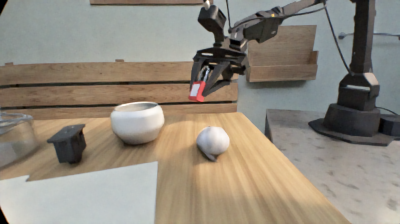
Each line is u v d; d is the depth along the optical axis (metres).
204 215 0.149
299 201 0.162
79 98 0.933
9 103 0.927
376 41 0.947
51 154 0.261
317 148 0.431
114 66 0.891
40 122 0.418
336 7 0.891
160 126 0.290
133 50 0.915
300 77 0.914
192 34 0.902
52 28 0.871
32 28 0.867
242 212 0.151
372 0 0.411
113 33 0.888
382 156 0.388
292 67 0.897
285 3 0.877
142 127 0.262
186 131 0.337
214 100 0.964
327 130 0.522
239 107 1.030
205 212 0.152
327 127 0.542
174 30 0.893
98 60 0.924
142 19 0.874
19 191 0.179
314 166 0.357
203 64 0.386
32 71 0.884
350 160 0.377
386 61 0.982
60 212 0.154
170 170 0.212
